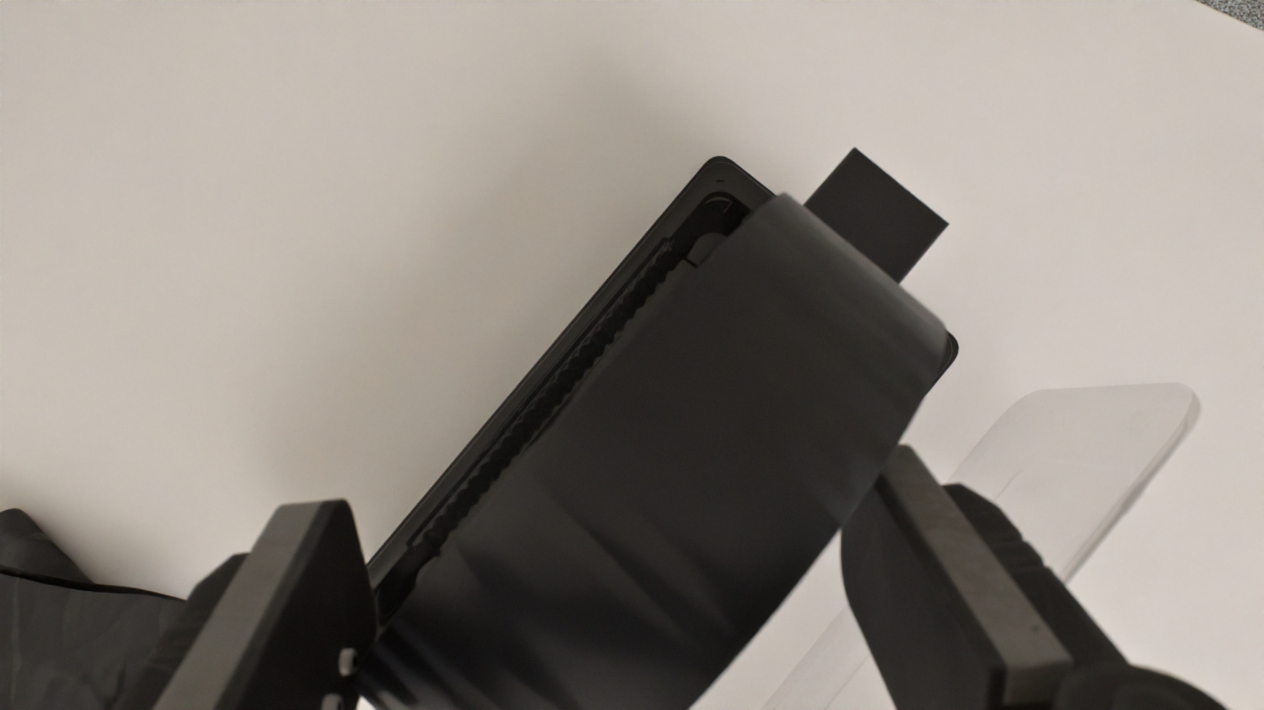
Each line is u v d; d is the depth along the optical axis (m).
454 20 0.369
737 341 0.076
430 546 0.339
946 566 0.074
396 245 0.361
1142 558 0.332
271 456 0.355
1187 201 0.344
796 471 0.073
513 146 0.362
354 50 0.370
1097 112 0.349
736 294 0.079
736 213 0.331
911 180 0.351
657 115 0.359
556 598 0.072
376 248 0.361
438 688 0.078
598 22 0.365
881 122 0.354
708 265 0.079
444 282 0.358
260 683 0.070
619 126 0.360
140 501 0.356
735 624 0.070
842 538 0.102
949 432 0.340
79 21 0.379
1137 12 0.352
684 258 0.351
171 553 0.354
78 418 0.361
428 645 0.077
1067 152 0.348
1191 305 0.340
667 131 0.359
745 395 0.074
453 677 0.077
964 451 0.339
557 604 0.072
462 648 0.075
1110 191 0.346
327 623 0.086
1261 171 0.343
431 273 0.359
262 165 0.367
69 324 0.365
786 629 0.337
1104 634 0.070
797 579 0.070
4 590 0.334
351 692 0.091
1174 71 0.349
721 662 0.070
